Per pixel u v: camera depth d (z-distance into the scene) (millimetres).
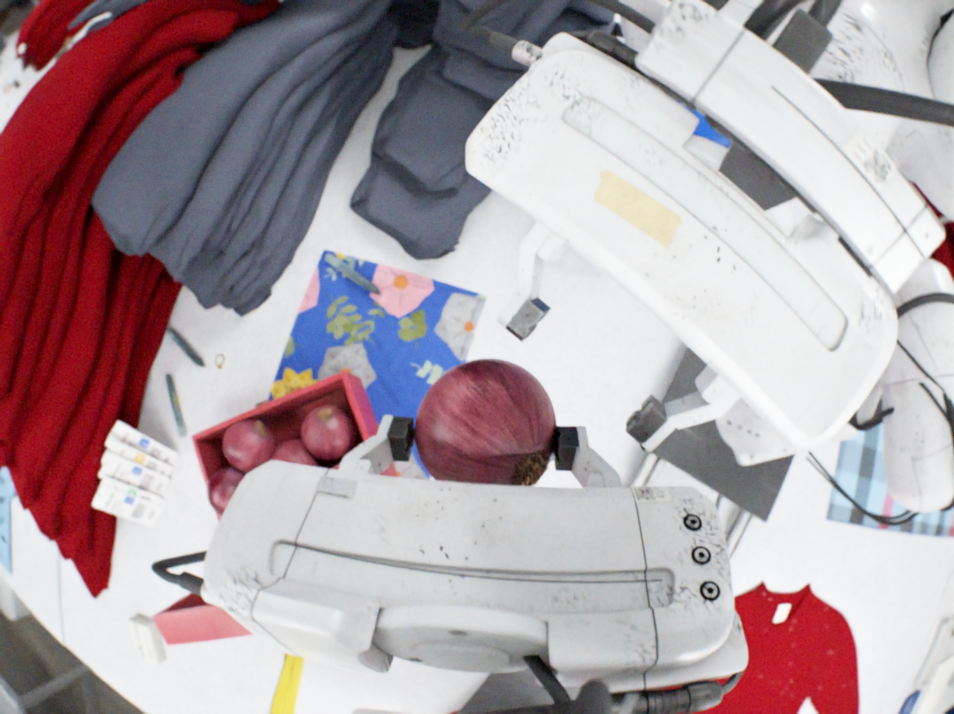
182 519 522
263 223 479
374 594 115
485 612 98
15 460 320
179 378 563
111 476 443
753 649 511
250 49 375
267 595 99
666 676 96
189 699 449
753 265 128
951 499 176
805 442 129
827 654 503
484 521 139
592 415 586
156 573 117
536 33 520
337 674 493
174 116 346
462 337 596
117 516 510
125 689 429
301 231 589
